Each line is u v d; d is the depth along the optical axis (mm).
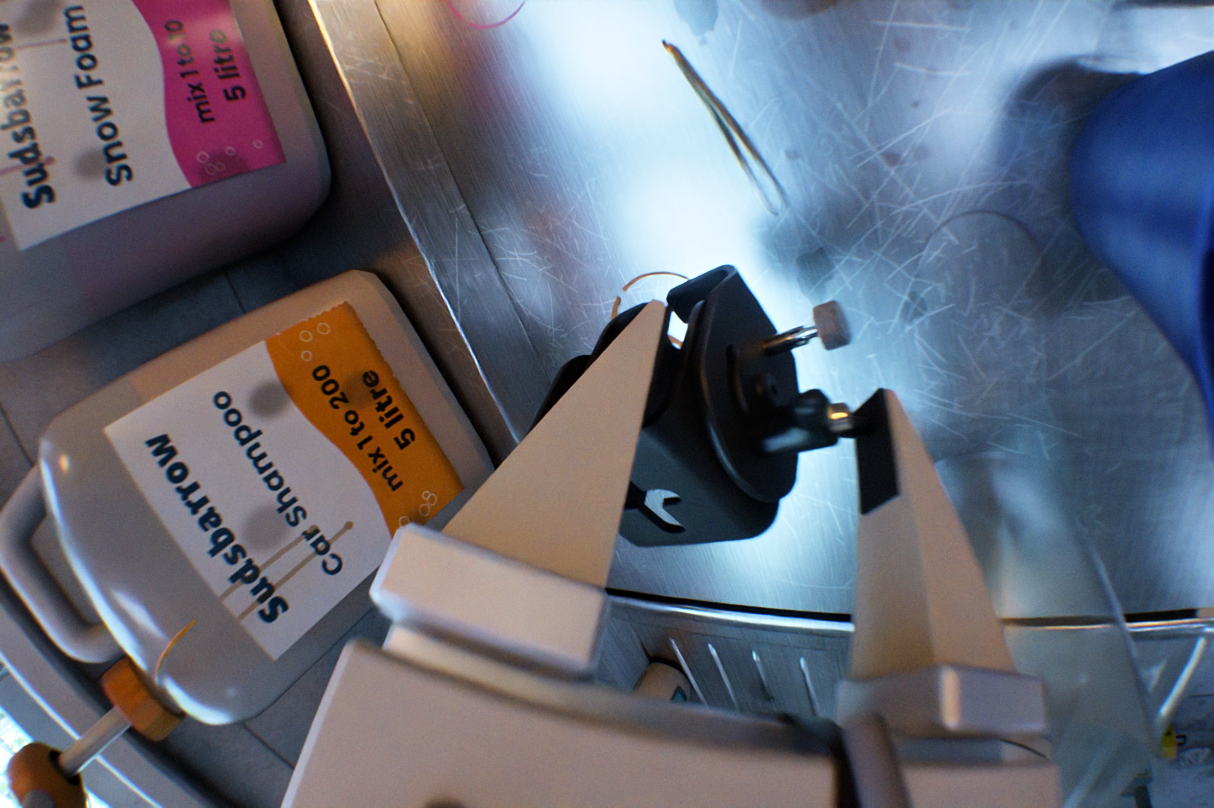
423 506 269
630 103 205
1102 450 159
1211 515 131
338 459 237
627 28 186
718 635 382
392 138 246
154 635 152
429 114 266
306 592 208
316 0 206
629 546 379
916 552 84
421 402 282
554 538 69
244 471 199
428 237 262
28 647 163
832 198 182
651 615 419
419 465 272
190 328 300
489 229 289
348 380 250
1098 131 97
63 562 208
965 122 139
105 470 151
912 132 152
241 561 188
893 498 97
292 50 230
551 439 80
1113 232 91
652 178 220
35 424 205
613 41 192
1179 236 56
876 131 159
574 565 67
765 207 195
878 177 168
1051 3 99
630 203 233
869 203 175
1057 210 133
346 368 250
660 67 189
